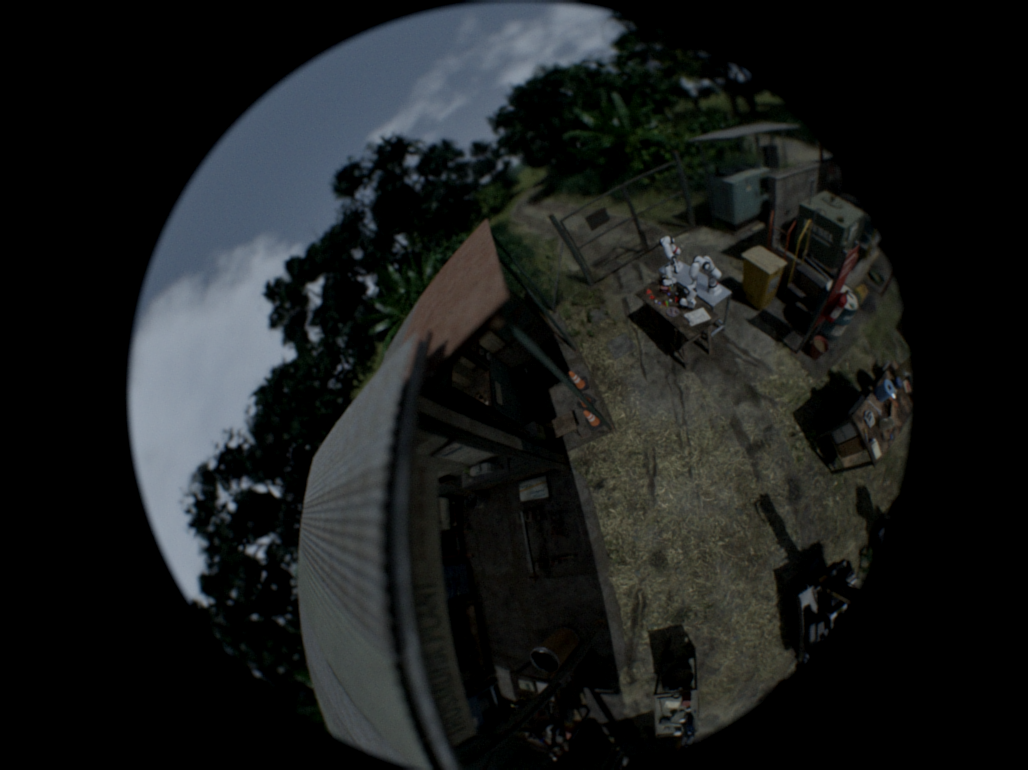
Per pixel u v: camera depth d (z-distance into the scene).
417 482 1.114
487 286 1.222
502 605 2.525
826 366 0.932
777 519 0.999
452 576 2.815
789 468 1.113
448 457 2.198
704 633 0.838
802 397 1.193
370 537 0.561
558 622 1.941
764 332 1.775
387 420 0.814
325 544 0.803
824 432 0.777
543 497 3.088
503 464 2.289
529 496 3.184
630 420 2.821
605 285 4.223
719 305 2.400
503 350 5.523
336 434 1.599
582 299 4.495
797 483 0.967
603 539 2.301
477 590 2.922
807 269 0.914
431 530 1.007
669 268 2.077
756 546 1.045
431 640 0.556
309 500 1.669
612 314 3.792
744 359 1.943
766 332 1.750
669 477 2.157
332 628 0.438
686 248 3.133
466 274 1.796
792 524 0.822
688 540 1.649
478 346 3.767
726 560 1.219
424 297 3.495
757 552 0.998
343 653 0.310
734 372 2.011
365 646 0.309
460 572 2.982
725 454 1.786
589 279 4.304
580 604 1.960
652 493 2.209
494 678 1.645
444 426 1.565
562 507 2.875
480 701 1.141
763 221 1.814
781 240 1.234
